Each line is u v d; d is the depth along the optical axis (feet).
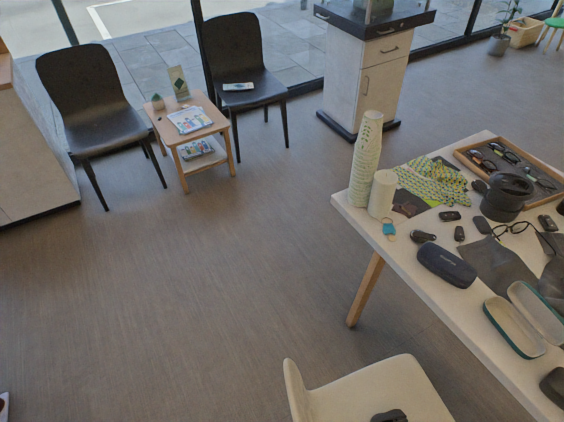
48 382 5.191
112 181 8.311
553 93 10.361
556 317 2.681
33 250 6.941
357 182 3.773
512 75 11.216
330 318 5.728
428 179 4.277
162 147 8.760
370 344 5.410
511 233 3.667
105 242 7.017
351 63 7.981
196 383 5.107
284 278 6.286
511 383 2.689
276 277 6.307
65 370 5.303
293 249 6.728
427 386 3.604
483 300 3.152
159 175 7.785
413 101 10.332
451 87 10.824
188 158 7.833
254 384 5.069
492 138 4.667
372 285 4.929
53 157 6.668
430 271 3.382
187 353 5.415
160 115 7.639
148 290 6.216
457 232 3.650
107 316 5.896
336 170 8.295
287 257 6.603
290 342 5.476
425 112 9.897
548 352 2.818
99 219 7.464
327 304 5.903
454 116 9.704
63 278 6.457
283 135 9.368
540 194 4.008
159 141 8.619
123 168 8.637
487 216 3.807
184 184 7.711
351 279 6.222
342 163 8.466
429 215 3.882
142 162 8.776
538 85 10.717
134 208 7.656
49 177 6.866
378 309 5.807
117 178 8.381
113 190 8.088
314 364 5.233
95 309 5.994
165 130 7.223
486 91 10.580
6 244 7.074
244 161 8.657
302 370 5.180
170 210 7.574
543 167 4.273
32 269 6.623
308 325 5.659
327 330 5.589
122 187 8.149
